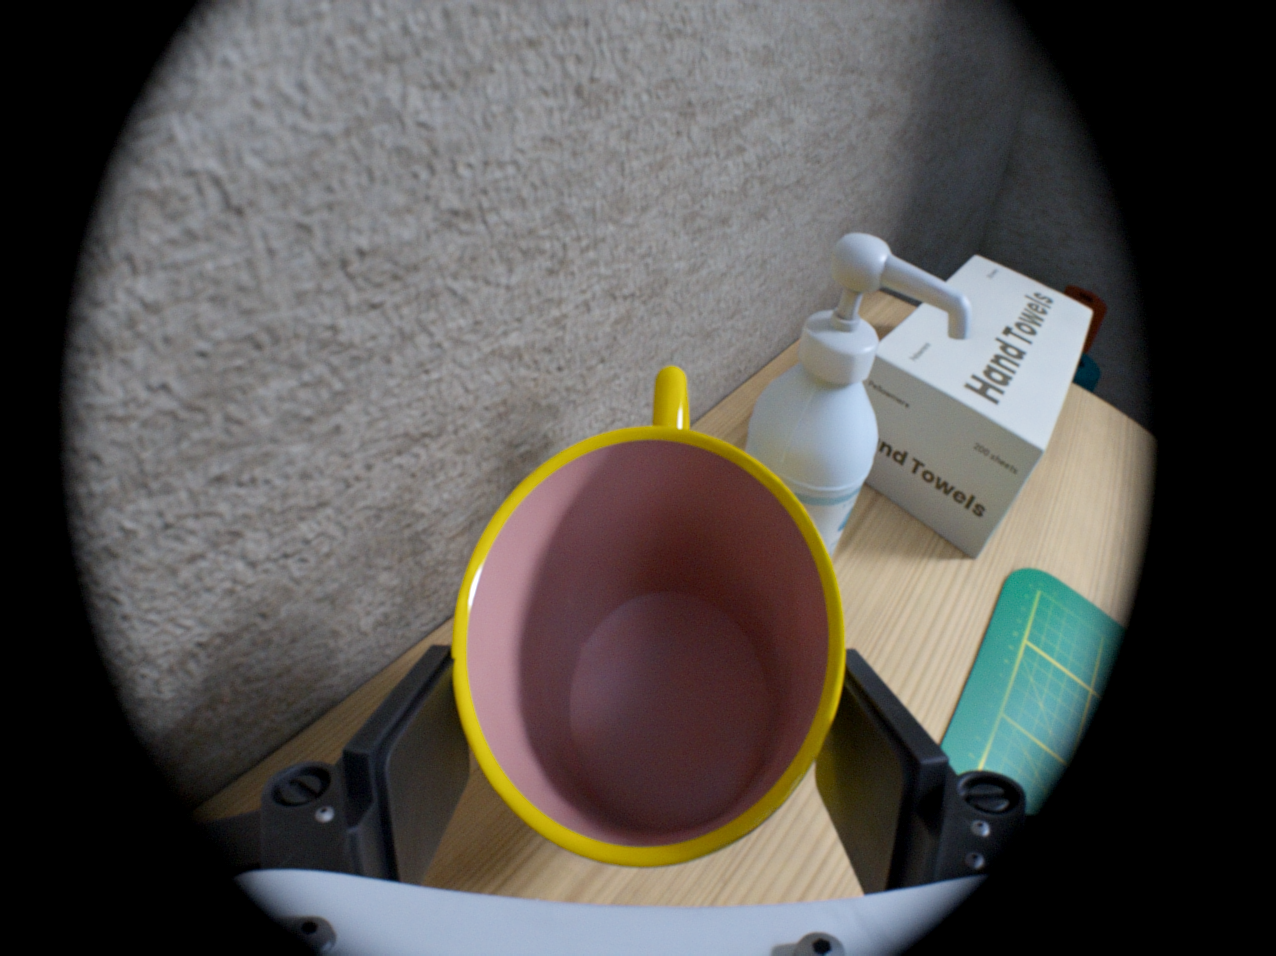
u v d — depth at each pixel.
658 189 0.247
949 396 0.264
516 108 0.175
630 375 0.299
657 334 0.301
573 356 0.255
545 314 0.229
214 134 0.115
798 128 0.317
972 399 0.261
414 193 0.163
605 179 0.220
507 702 0.119
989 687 0.227
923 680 0.235
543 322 0.230
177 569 0.152
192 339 0.131
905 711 0.078
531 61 0.171
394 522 0.216
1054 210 1.011
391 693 0.088
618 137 0.215
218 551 0.162
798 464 0.212
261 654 0.191
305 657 0.210
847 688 0.090
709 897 0.177
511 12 0.157
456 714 0.104
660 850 0.079
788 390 0.217
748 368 0.420
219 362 0.139
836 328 0.197
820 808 0.198
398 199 0.160
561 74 0.182
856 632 0.257
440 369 0.201
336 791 0.066
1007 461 0.249
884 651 0.248
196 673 0.171
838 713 0.093
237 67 0.111
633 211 0.241
